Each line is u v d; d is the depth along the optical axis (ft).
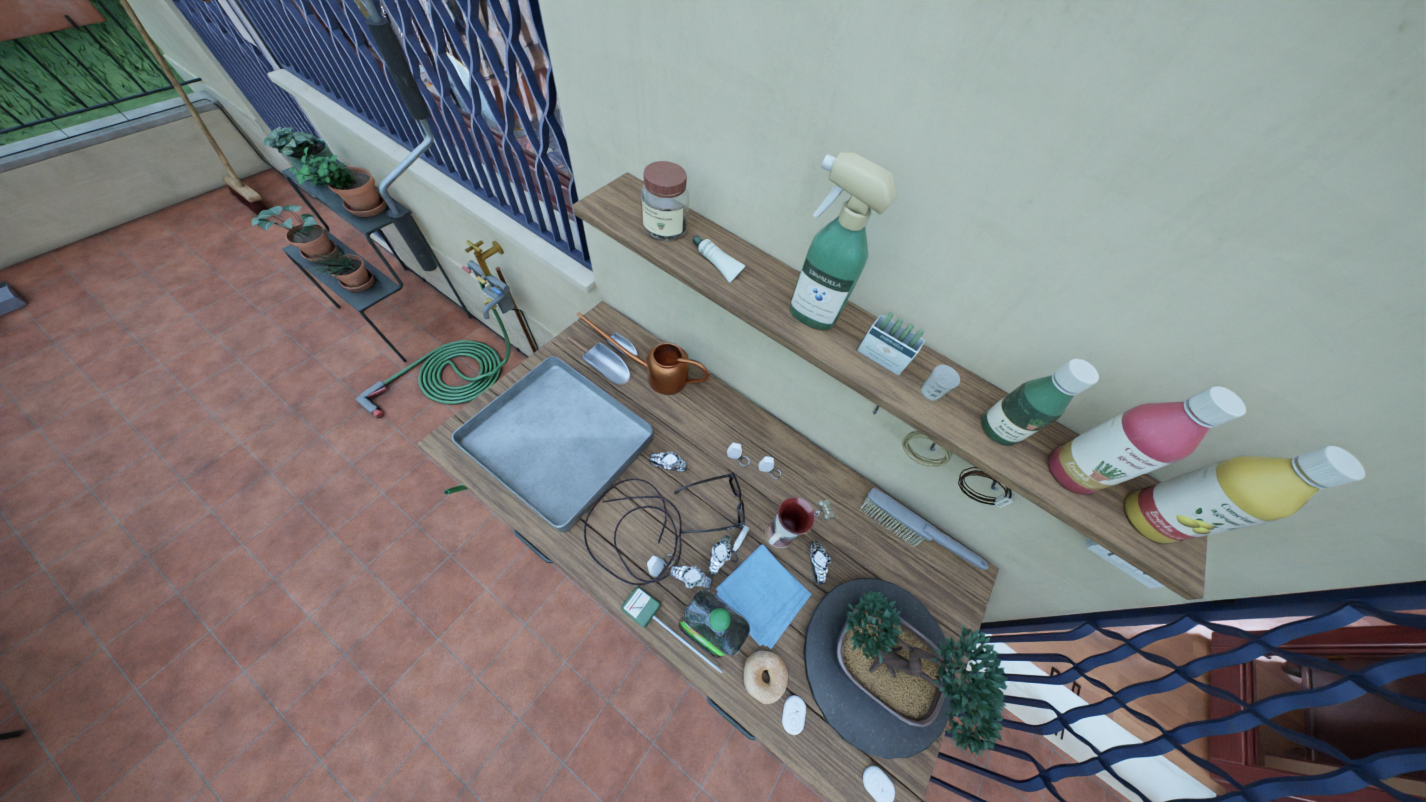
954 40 1.434
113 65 9.301
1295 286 1.359
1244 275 1.411
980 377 2.239
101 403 5.726
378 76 3.923
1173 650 5.856
